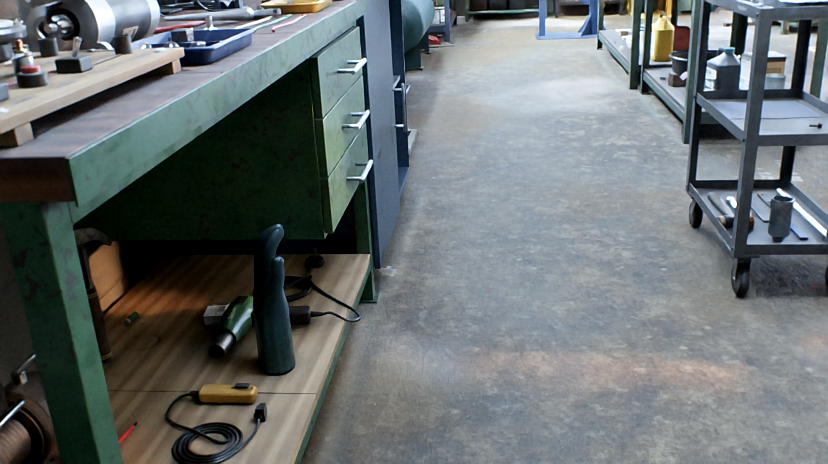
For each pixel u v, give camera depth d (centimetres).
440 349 212.1
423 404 188.0
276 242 163.9
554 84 550.5
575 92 521.5
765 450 166.1
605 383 192.9
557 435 174.3
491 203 321.4
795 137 212.5
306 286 214.3
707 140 395.9
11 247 68.0
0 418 132.7
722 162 359.7
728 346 206.7
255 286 170.1
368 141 228.6
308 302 206.3
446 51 720.0
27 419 139.0
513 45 736.1
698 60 263.8
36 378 147.8
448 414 183.7
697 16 369.2
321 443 175.5
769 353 202.5
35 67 79.6
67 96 75.9
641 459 165.2
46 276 68.7
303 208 174.2
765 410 179.4
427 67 642.2
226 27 151.2
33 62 89.3
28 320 70.6
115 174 72.3
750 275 246.5
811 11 200.7
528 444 171.7
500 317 227.8
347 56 194.2
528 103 496.4
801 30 259.9
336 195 179.8
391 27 320.5
